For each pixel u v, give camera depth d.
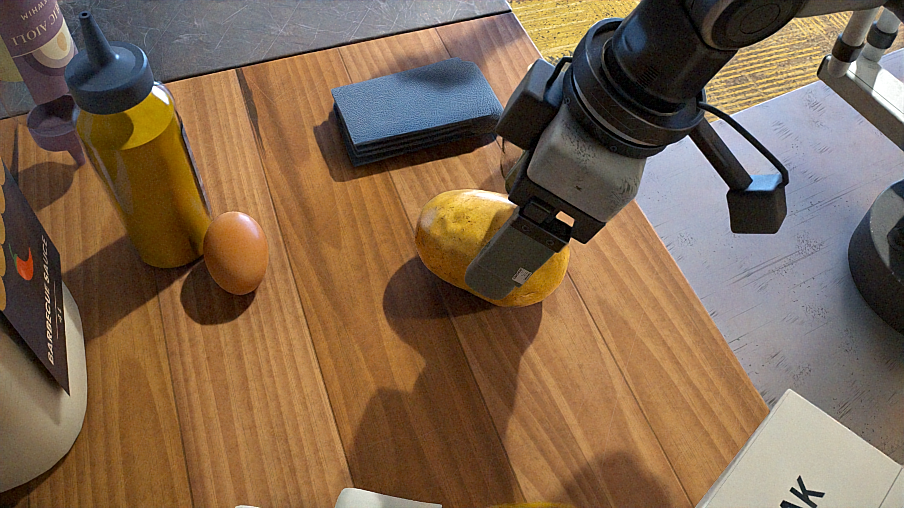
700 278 0.655
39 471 0.440
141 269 0.539
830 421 0.273
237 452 0.461
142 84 0.430
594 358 0.505
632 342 0.513
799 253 0.673
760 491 0.257
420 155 0.610
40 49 0.486
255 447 0.463
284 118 0.631
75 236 0.555
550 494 0.450
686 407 0.485
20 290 0.395
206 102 0.641
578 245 0.560
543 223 0.408
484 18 0.716
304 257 0.548
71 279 0.532
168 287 0.530
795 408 0.276
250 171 0.596
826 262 0.668
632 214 0.579
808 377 0.600
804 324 0.629
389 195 0.584
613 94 0.356
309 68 0.669
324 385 0.489
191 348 0.502
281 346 0.505
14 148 0.606
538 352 0.507
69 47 0.510
